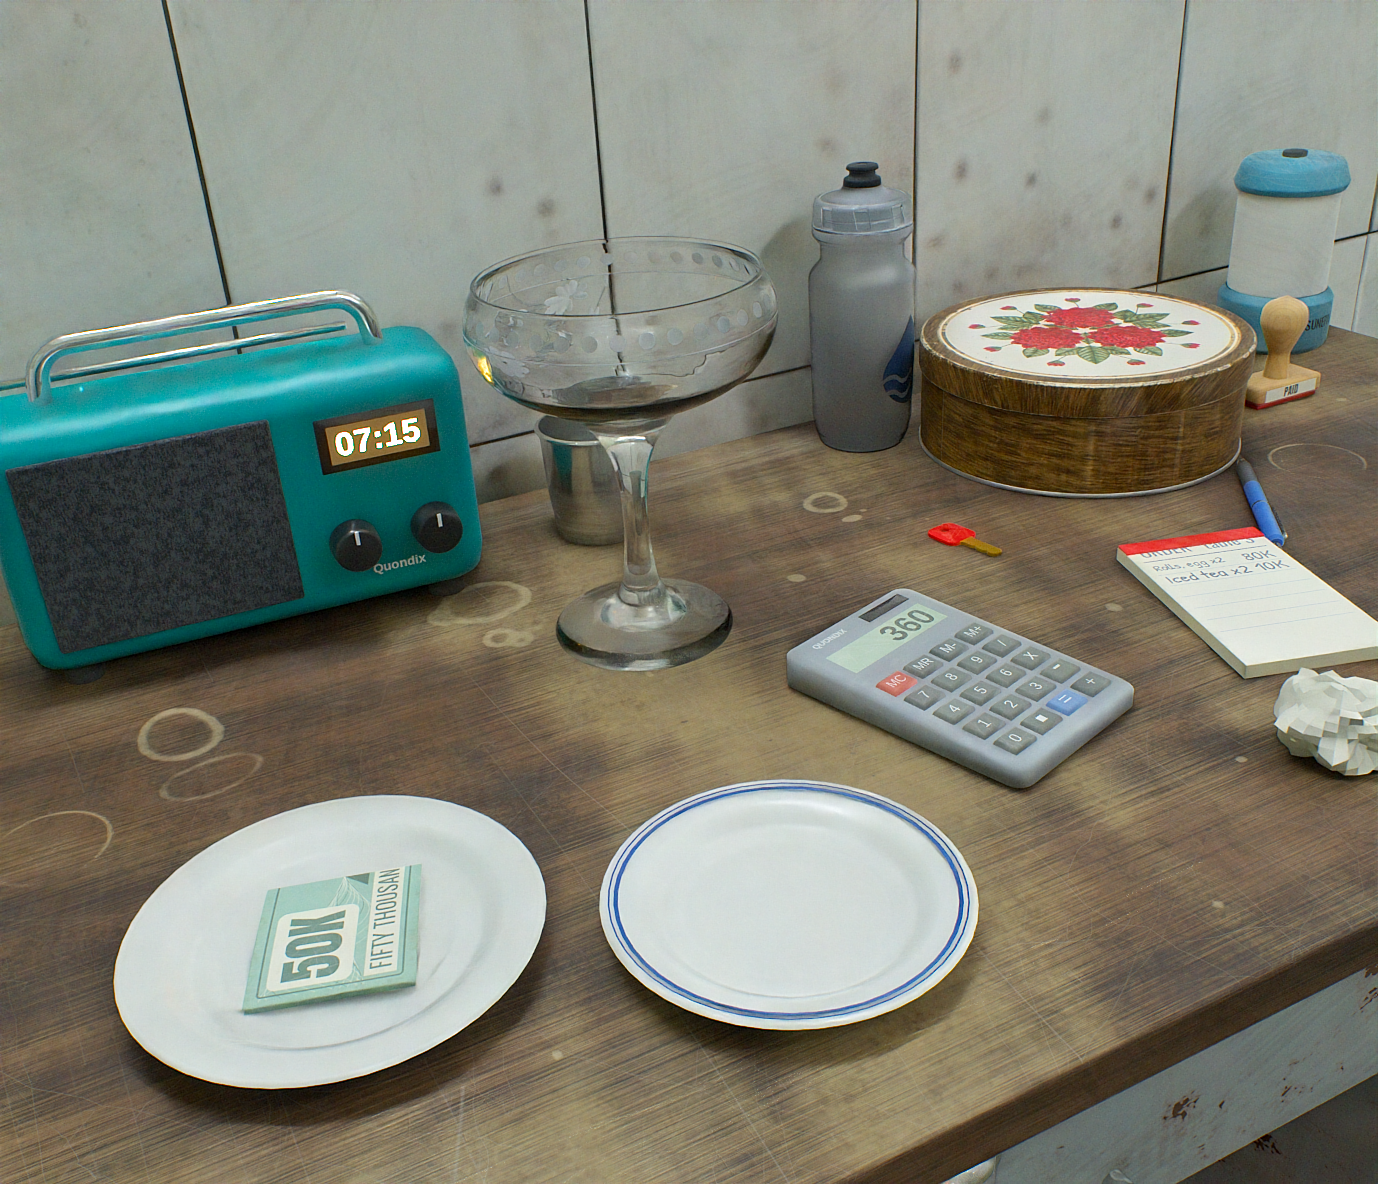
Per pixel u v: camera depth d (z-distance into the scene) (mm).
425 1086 501
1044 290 1046
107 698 761
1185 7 1071
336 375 753
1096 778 635
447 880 592
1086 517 875
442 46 834
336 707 736
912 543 860
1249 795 616
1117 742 659
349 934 558
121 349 821
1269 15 1107
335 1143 481
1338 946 537
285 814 625
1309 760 636
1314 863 574
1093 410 870
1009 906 564
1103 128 1079
